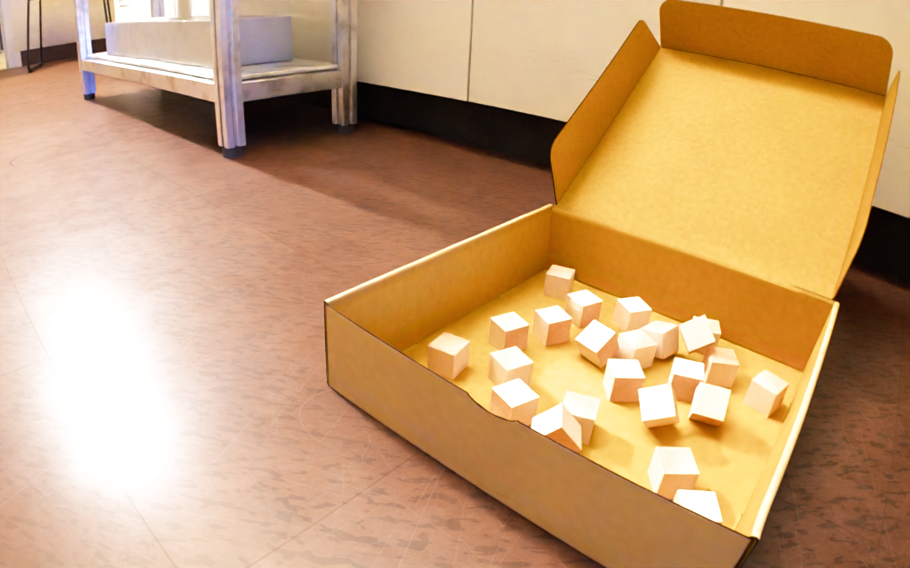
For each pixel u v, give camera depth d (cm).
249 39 111.4
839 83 56.9
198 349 48.0
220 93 96.8
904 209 60.5
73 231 70.0
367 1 115.1
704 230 53.3
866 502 32.9
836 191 49.8
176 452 36.7
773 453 35.3
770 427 40.8
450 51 104.6
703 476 36.3
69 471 33.6
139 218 74.7
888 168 60.7
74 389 41.4
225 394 42.9
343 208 80.4
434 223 76.6
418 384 36.1
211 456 36.7
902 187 60.0
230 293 57.2
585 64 87.0
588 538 30.2
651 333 48.7
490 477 34.4
